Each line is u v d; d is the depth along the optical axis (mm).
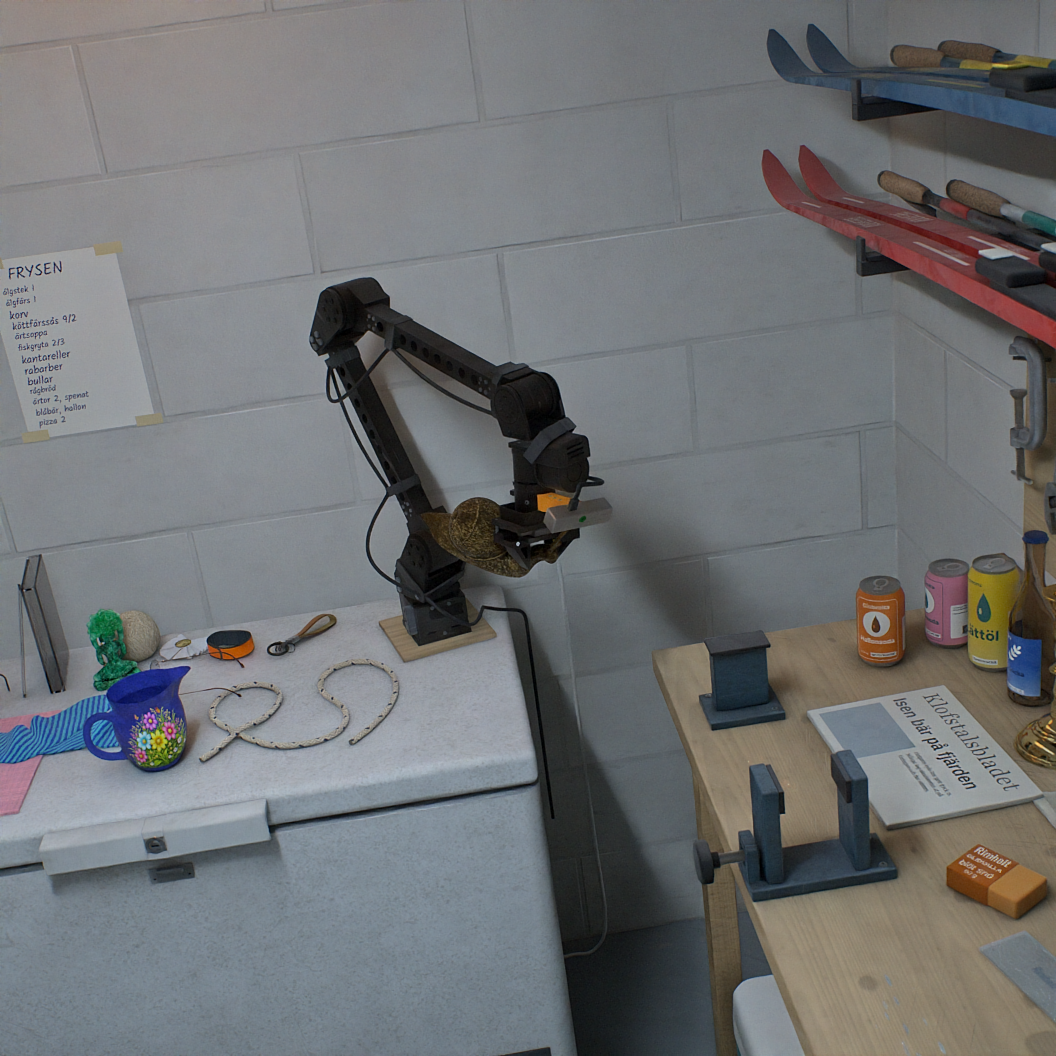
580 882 2766
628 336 2349
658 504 2472
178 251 2221
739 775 1714
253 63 2125
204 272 2238
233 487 2381
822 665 1940
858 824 1469
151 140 2153
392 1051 2059
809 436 2451
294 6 2100
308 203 2213
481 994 2036
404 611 2186
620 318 2335
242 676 2195
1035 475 1864
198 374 2300
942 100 1393
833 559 2548
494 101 2182
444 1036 2058
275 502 2399
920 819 1575
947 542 2284
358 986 2008
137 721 1904
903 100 1499
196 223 2207
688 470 2453
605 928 2741
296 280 2257
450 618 2173
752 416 2426
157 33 2096
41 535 2379
